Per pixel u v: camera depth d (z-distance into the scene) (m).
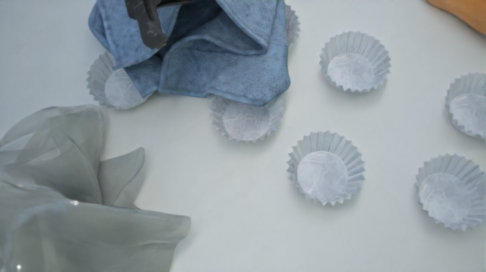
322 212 0.505
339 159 0.528
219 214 0.504
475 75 0.543
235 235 0.496
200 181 0.519
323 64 0.553
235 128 0.542
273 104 0.539
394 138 0.538
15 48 0.585
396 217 0.503
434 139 0.537
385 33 0.592
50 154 0.531
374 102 0.555
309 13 0.604
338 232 0.497
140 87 0.526
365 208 0.507
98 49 0.584
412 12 0.604
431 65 0.574
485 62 0.575
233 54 0.540
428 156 0.529
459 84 0.542
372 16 0.602
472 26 0.575
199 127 0.543
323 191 0.514
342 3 0.610
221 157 0.529
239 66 0.534
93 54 0.581
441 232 0.497
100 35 0.556
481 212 0.490
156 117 0.548
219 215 0.504
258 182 0.518
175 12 0.473
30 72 0.572
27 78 0.568
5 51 0.583
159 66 0.539
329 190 0.514
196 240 0.494
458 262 0.485
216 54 0.548
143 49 0.524
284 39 0.534
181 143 0.536
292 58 0.578
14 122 0.546
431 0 0.593
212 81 0.540
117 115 0.549
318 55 0.580
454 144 0.535
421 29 0.594
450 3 0.577
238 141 0.518
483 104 0.553
